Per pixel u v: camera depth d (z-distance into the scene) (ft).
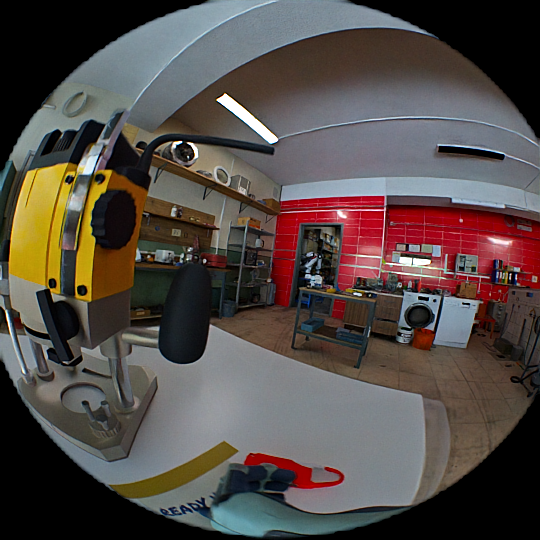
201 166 9.394
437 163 7.966
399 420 0.555
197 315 0.444
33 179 0.208
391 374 5.196
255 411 0.634
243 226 11.183
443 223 12.787
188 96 4.618
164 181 7.871
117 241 0.291
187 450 0.371
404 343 7.875
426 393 3.852
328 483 0.276
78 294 0.250
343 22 1.469
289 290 14.883
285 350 6.870
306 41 3.008
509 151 3.866
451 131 5.180
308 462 0.386
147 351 0.927
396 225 15.060
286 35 2.246
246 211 12.919
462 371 4.661
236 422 0.555
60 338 0.196
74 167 0.264
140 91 4.781
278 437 0.501
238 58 3.121
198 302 0.445
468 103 3.113
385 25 1.091
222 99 5.939
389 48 2.448
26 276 0.224
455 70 1.904
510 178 5.593
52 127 2.612
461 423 2.184
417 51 2.031
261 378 0.895
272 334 8.457
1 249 0.225
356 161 10.237
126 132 4.993
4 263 0.194
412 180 10.330
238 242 12.687
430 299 8.091
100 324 0.291
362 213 12.193
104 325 0.305
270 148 0.527
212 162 9.927
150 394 0.557
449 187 8.969
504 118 2.307
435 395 3.659
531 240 7.590
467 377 4.167
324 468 0.341
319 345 7.645
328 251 25.063
